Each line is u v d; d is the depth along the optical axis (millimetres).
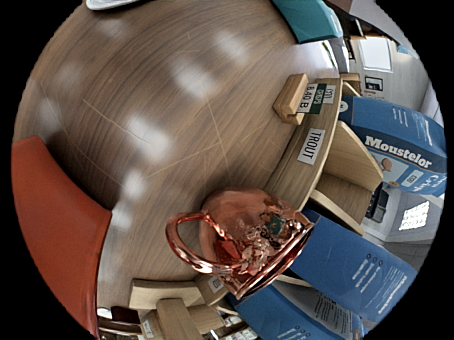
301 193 134
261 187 176
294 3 58
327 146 132
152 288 104
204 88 96
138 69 61
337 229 99
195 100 95
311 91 124
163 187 102
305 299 86
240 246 60
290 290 108
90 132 54
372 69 1059
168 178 103
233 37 88
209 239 76
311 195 133
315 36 96
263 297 103
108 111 59
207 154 117
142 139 82
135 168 84
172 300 127
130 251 93
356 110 126
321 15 52
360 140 135
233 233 68
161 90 78
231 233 68
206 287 141
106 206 73
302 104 128
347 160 181
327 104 153
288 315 64
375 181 139
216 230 76
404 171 62
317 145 143
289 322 53
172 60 72
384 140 86
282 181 162
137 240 97
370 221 1797
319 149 140
